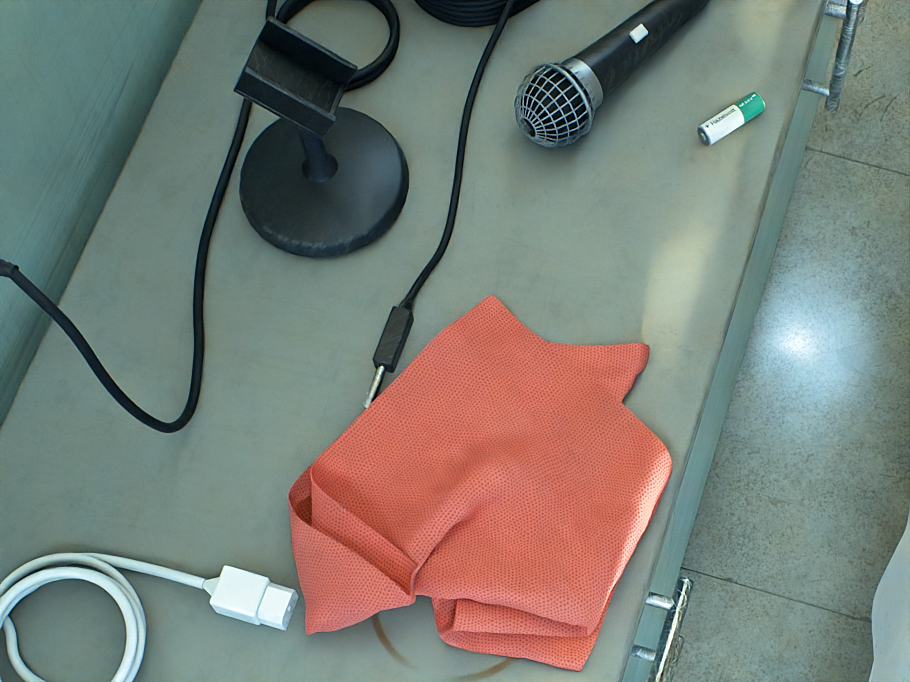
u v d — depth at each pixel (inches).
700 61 42.64
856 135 79.22
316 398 39.03
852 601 70.92
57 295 41.36
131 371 39.18
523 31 42.85
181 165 41.20
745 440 73.46
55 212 40.02
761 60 42.69
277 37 36.69
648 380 39.39
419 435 38.65
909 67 80.69
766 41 42.91
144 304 39.81
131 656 35.79
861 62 80.72
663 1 41.97
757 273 63.28
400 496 37.79
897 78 80.44
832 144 79.01
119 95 41.63
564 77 40.03
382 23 42.84
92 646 36.78
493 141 41.64
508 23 42.93
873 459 73.28
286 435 38.68
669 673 45.92
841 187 78.18
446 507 36.87
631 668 53.27
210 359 39.33
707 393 39.84
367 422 38.59
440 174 41.27
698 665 69.77
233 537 37.76
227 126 41.64
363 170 40.40
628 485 37.62
